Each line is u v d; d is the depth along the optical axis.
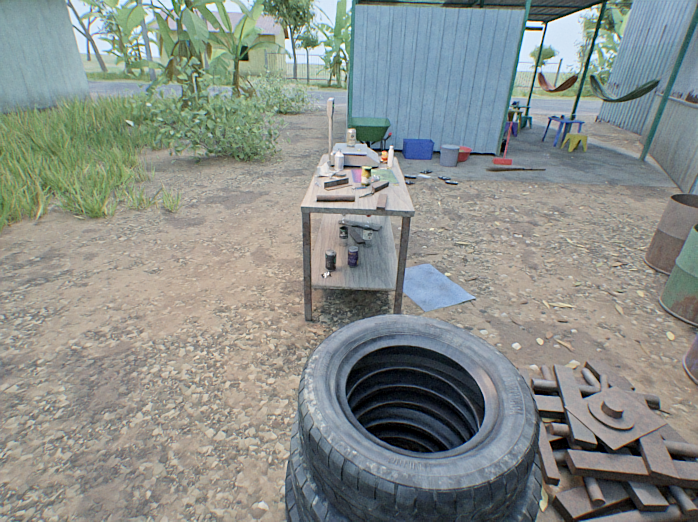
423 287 2.613
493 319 2.317
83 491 1.340
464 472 0.816
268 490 1.359
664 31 8.279
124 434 1.540
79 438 1.520
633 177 5.494
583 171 5.728
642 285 2.749
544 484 1.415
